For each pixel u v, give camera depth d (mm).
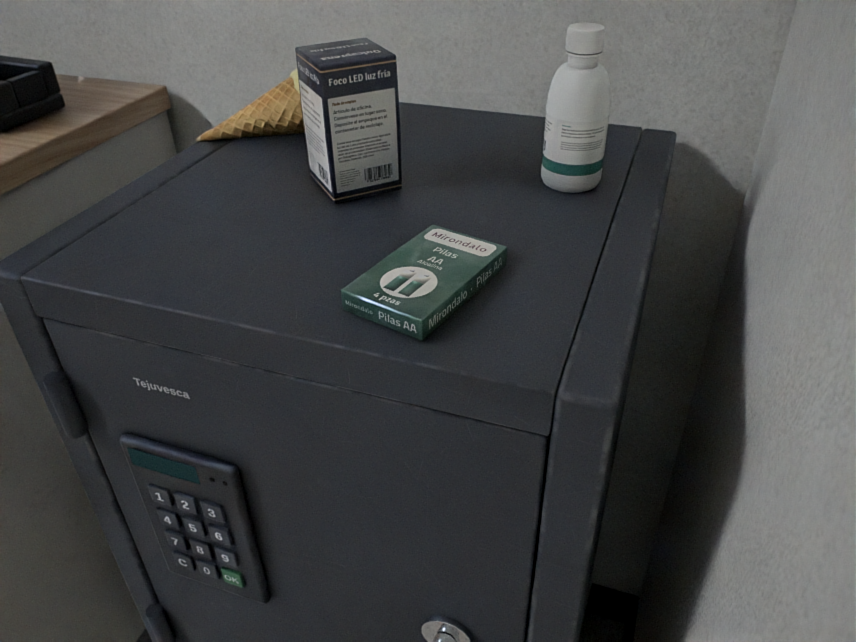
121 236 555
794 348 363
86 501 925
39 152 745
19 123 782
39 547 863
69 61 958
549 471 433
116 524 673
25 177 735
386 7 768
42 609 887
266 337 453
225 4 832
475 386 414
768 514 347
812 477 283
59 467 869
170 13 864
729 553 430
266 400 492
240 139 720
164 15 868
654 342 886
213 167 663
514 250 526
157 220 576
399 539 530
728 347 636
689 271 817
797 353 353
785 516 313
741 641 351
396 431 463
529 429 418
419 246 500
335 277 500
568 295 476
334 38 808
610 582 1174
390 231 554
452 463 461
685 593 596
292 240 545
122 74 940
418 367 421
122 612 1041
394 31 779
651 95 724
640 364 912
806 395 318
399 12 766
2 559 813
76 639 957
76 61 954
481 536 494
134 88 897
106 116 822
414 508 502
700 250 798
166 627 757
